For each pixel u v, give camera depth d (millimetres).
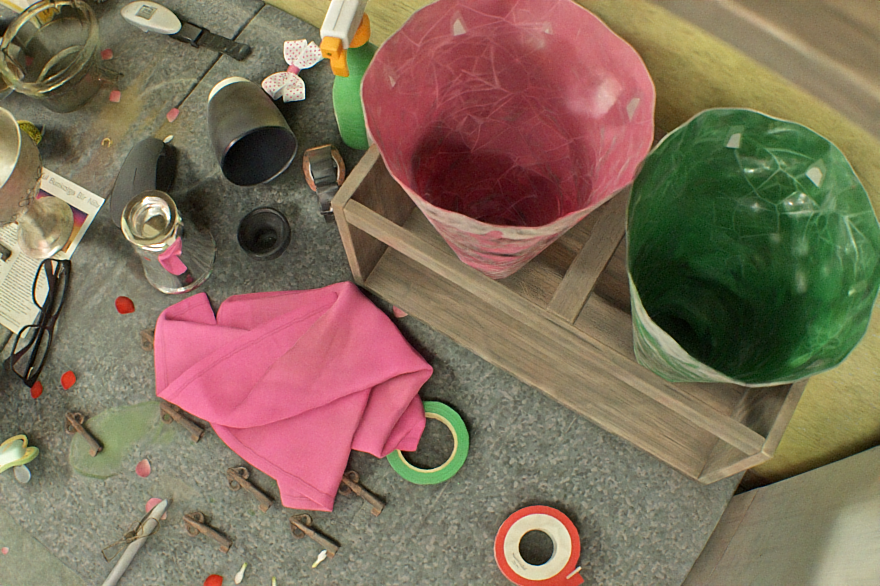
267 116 866
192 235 848
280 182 927
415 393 830
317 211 916
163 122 957
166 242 816
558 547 782
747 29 230
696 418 650
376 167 721
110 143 943
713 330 820
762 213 690
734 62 635
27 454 824
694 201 699
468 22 665
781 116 653
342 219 723
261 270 898
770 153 632
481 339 856
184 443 845
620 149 656
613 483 824
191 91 972
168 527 820
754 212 694
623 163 644
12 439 843
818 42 222
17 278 902
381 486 829
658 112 758
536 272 875
